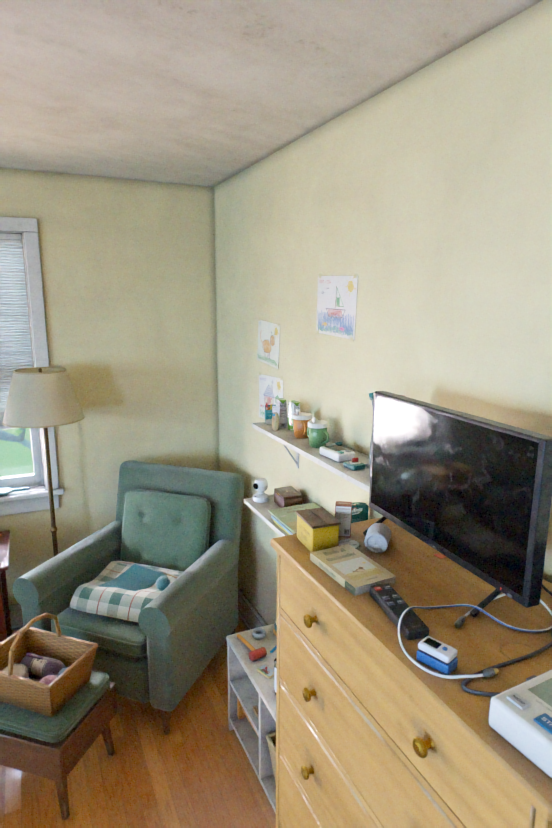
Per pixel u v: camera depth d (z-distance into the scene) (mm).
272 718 2018
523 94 1207
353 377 1931
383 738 1032
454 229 1430
